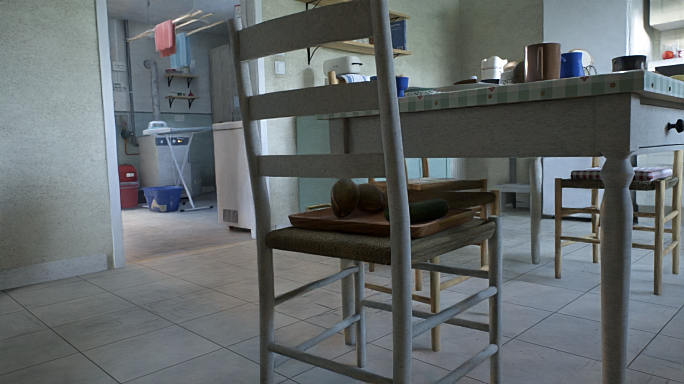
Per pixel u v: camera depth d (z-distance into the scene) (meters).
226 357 1.539
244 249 3.194
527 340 1.596
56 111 2.547
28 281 2.474
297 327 1.777
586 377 1.336
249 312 1.957
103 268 2.725
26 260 2.478
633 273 2.342
